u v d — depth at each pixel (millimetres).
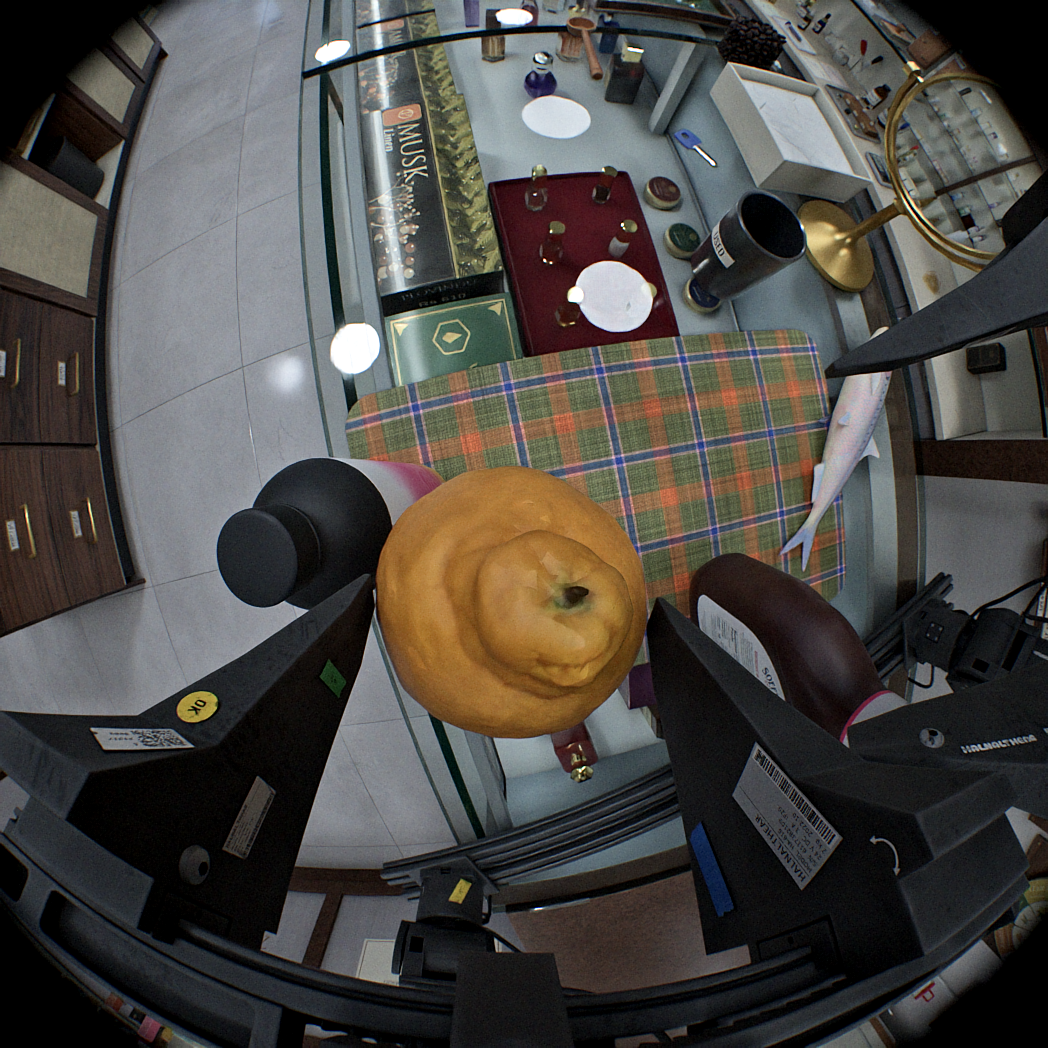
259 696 53
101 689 1172
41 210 493
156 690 1186
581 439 301
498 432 297
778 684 192
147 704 1192
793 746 53
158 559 1127
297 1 775
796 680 177
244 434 1100
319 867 1328
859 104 545
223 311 1039
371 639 1204
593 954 392
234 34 778
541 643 61
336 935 971
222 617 1168
